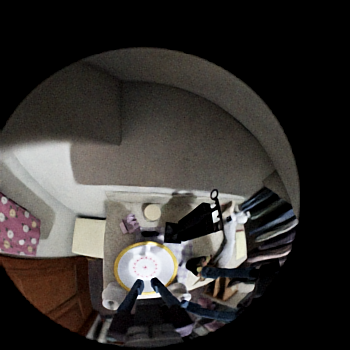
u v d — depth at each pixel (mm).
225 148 164
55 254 344
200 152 195
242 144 132
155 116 129
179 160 227
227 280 459
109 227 359
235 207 479
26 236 142
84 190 357
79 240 531
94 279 771
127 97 93
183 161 229
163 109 114
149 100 99
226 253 277
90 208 548
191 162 229
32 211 238
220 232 383
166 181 311
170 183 321
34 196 254
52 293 167
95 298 605
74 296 351
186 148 191
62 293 251
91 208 548
